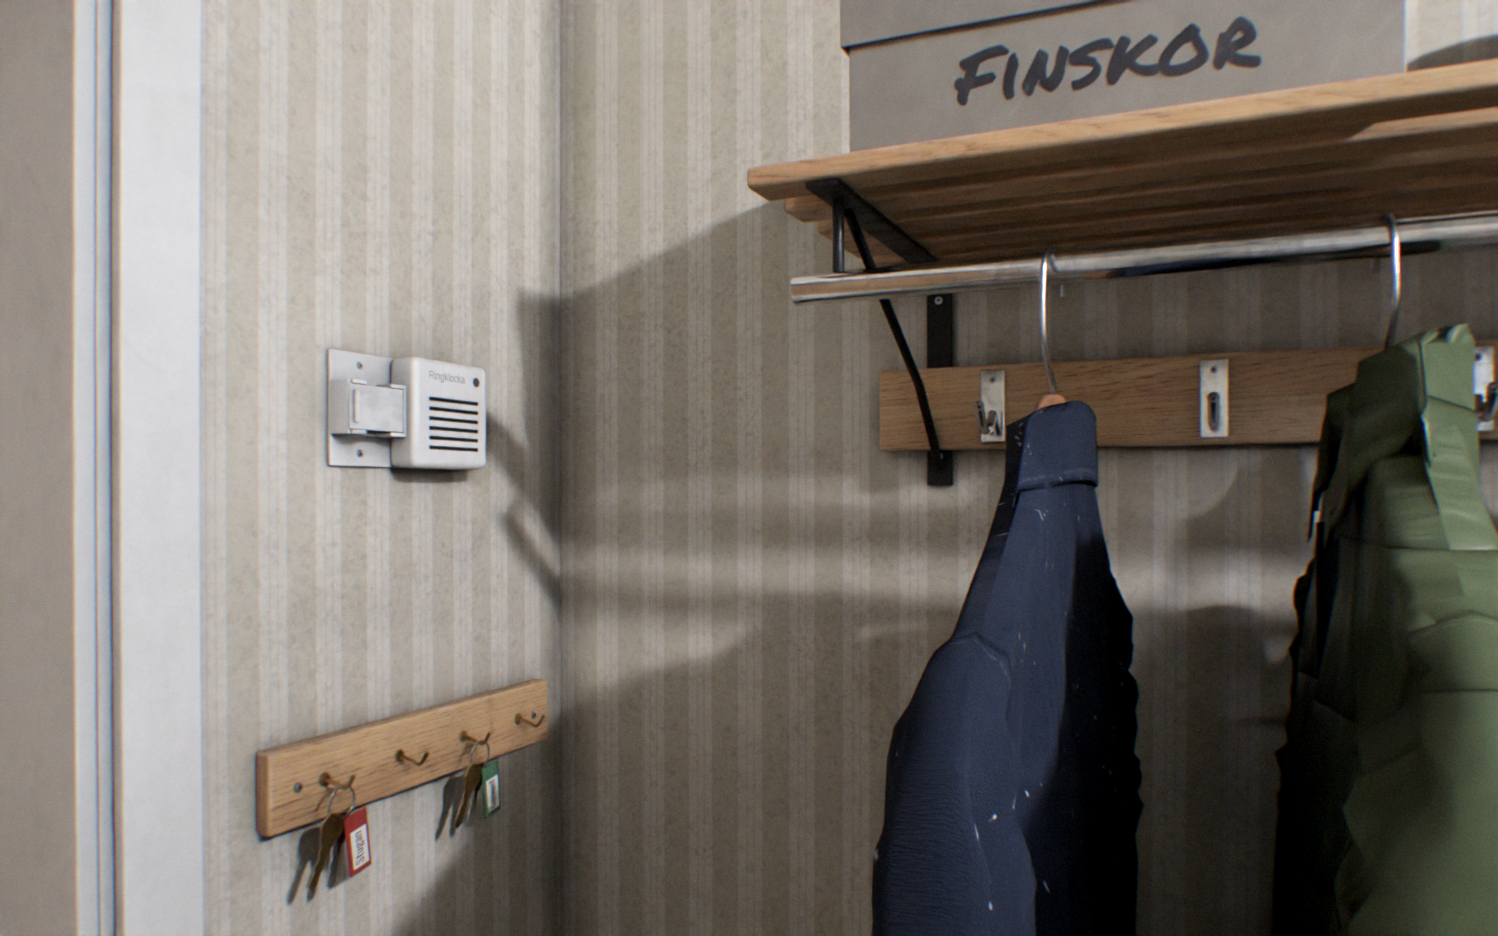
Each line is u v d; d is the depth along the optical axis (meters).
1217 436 0.801
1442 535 0.396
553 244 1.081
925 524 0.924
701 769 1.022
